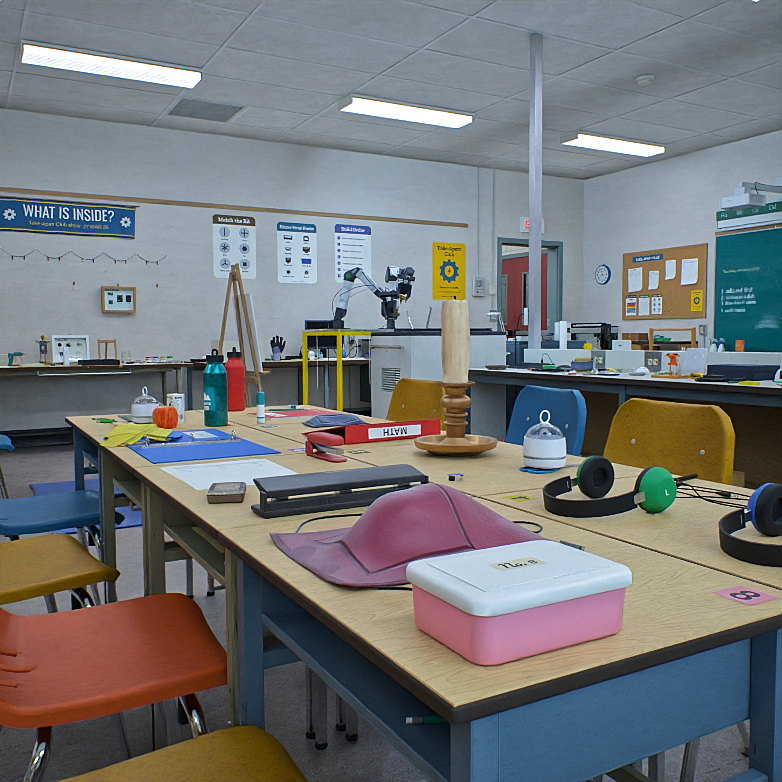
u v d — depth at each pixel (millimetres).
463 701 573
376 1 4586
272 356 7641
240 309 5666
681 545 992
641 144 7908
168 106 6630
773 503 1021
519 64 5670
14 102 6510
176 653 1282
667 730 740
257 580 1077
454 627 651
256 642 1081
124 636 1375
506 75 5900
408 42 5230
